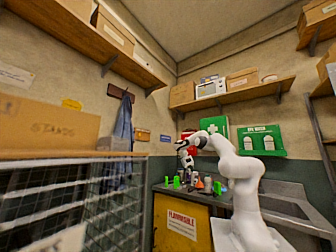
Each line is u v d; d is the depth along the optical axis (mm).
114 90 1072
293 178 1070
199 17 1430
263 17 1444
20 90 660
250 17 1439
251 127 1299
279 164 1133
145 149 1315
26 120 369
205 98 1388
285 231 743
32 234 640
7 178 598
